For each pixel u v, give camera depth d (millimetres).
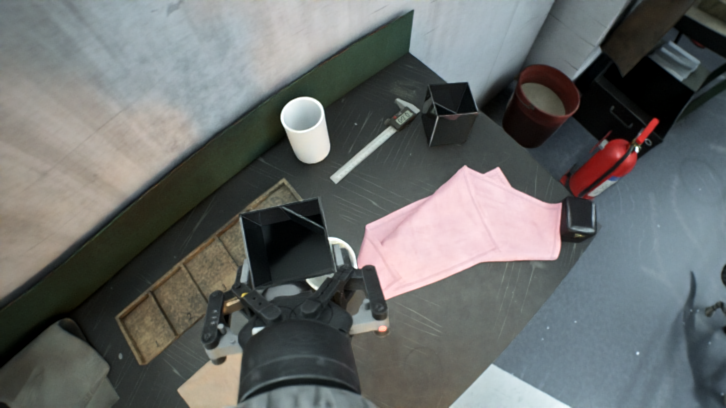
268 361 177
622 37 1204
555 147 1584
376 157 656
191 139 527
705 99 1447
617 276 1345
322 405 143
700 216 1446
